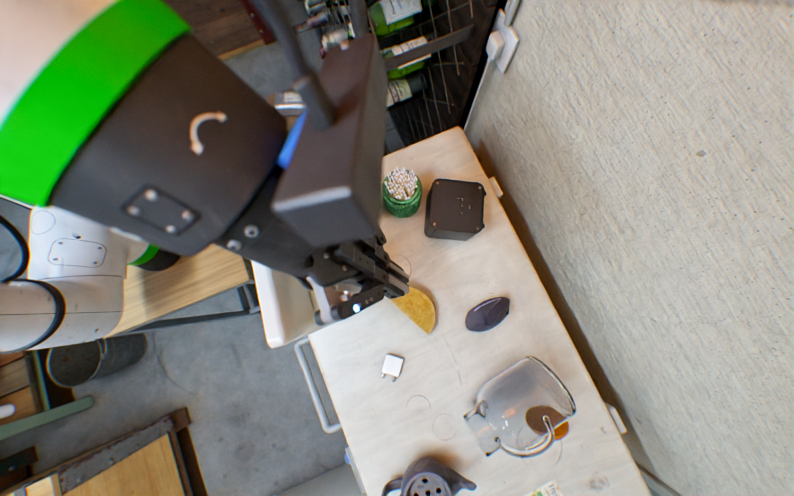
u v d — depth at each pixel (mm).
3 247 1599
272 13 78
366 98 113
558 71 489
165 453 1250
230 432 1425
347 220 94
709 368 451
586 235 593
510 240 676
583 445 604
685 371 499
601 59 409
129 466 1103
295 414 1433
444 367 634
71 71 82
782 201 292
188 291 753
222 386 1460
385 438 613
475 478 598
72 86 83
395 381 631
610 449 602
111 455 1061
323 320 189
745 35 269
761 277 335
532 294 655
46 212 528
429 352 640
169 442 1286
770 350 358
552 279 804
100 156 94
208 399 1452
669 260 438
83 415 1451
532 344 638
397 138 1658
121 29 89
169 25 103
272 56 1759
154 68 97
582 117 482
